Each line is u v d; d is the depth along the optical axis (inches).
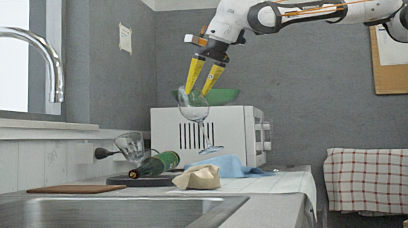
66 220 48.49
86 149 72.27
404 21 66.31
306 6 66.59
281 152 106.74
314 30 109.26
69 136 69.30
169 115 90.48
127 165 91.78
